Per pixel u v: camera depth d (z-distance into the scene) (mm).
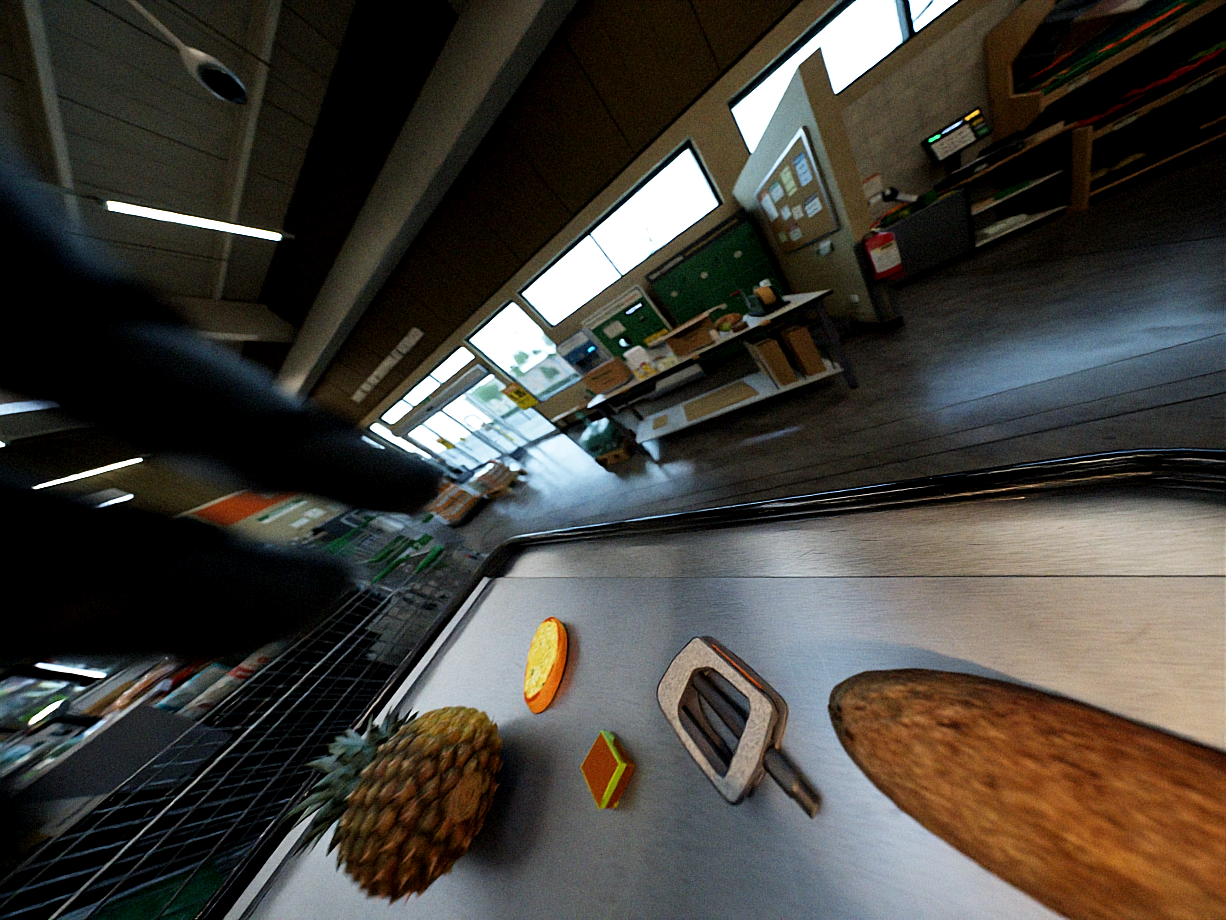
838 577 279
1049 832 108
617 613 377
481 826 239
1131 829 101
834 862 157
